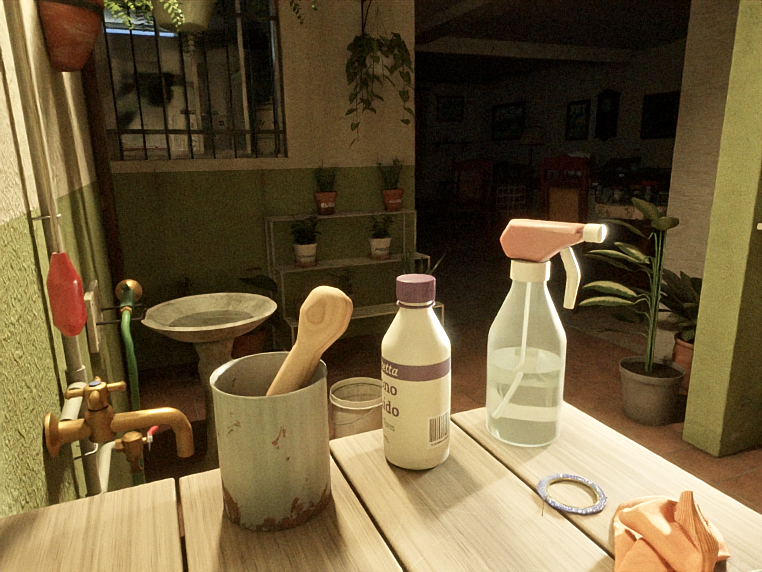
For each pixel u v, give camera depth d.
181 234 2.907
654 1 4.400
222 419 0.389
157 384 2.781
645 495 0.434
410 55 3.195
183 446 0.753
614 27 5.294
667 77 6.124
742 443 2.069
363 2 3.023
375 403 2.030
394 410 0.462
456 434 0.532
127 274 2.845
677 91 6.002
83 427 0.696
